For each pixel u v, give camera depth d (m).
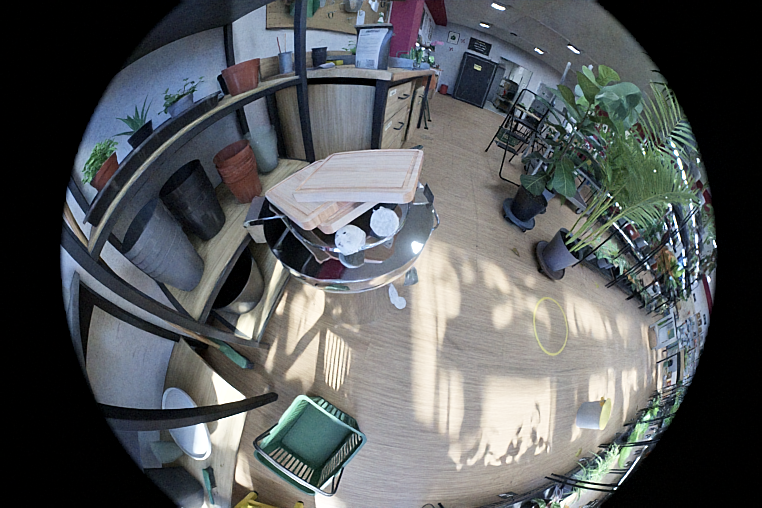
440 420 0.665
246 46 0.296
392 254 0.395
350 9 0.517
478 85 3.858
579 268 1.322
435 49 3.526
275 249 0.366
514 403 0.700
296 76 0.378
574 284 1.201
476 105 4.458
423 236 0.431
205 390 0.386
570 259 0.941
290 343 0.788
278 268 0.840
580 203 1.738
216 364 0.623
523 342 0.906
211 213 0.411
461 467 0.498
